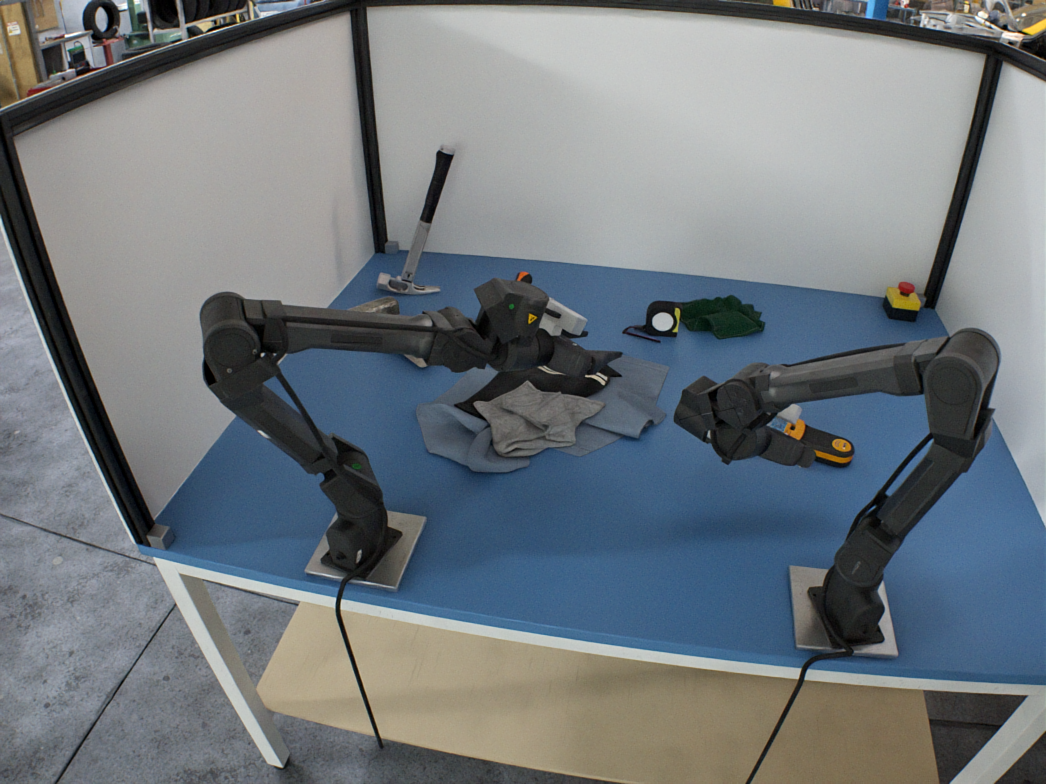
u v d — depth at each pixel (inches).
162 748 58.71
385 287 64.19
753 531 41.32
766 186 62.08
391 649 58.98
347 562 37.76
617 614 36.59
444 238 71.46
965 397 24.90
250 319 28.66
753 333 59.85
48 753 56.67
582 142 63.03
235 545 40.03
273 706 53.96
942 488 28.03
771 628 35.66
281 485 44.29
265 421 31.63
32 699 61.14
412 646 59.29
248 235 48.69
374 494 36.04
